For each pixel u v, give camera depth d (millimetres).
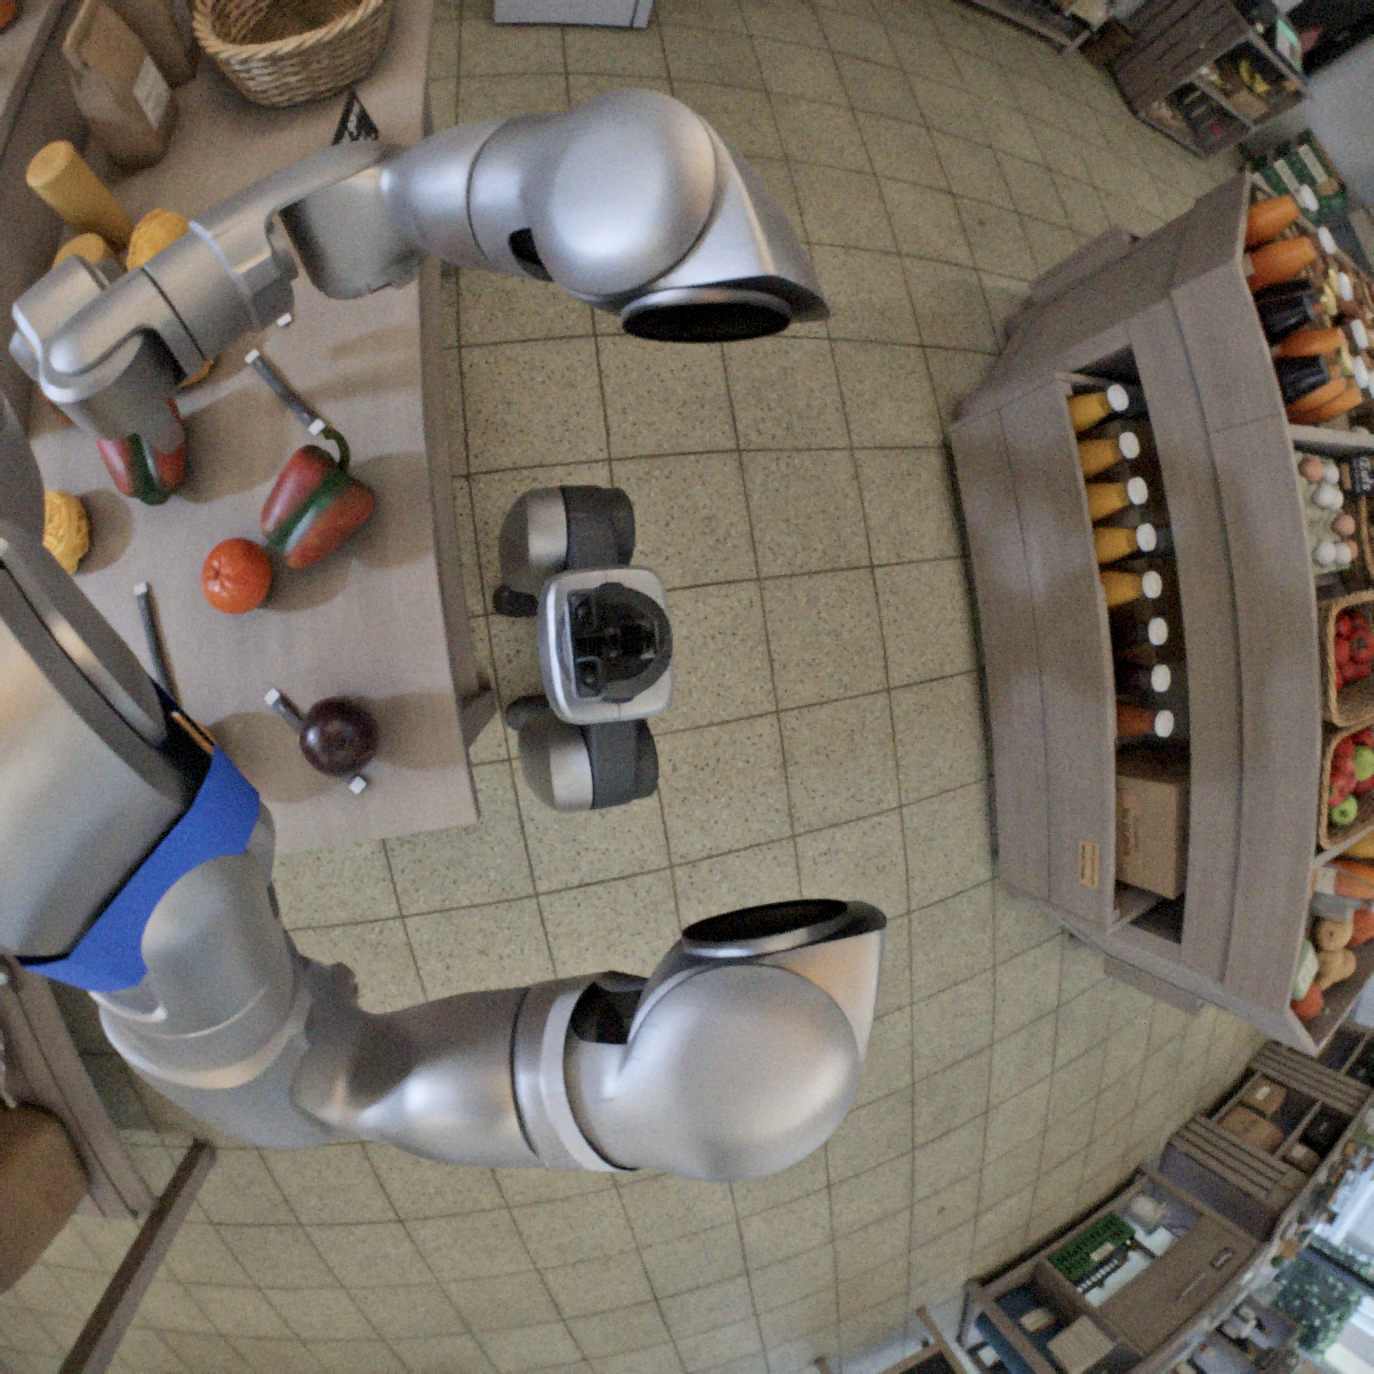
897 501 1445
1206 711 927
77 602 72
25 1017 667
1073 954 1647
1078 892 1174
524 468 1210
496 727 1198
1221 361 757
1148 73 1708
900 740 1446
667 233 146
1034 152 1659
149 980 85
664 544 1290
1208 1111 2057
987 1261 1640
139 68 275
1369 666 757
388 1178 1098
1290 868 744
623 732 545
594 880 1249
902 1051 1470
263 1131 138
